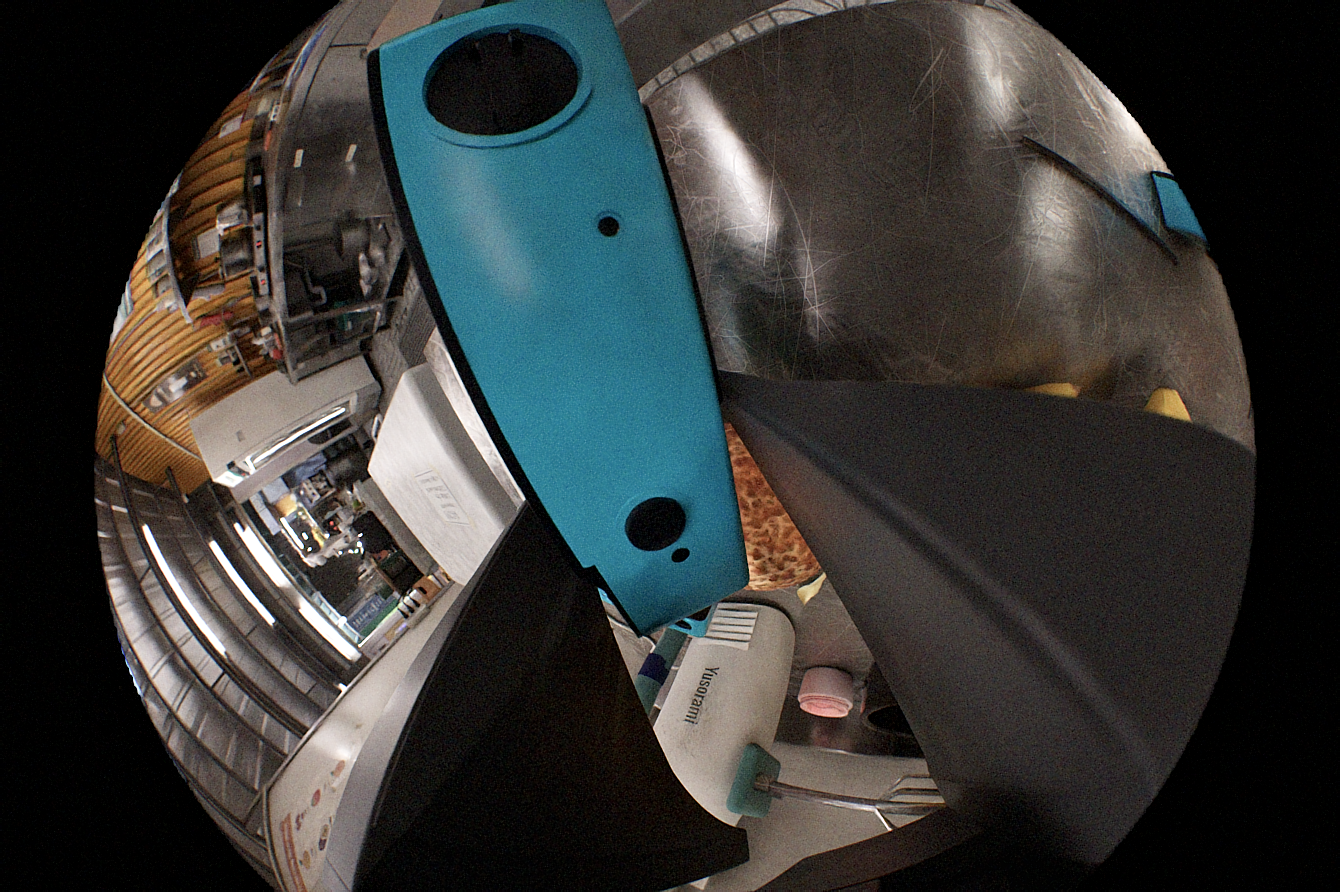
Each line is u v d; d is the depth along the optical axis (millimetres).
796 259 111
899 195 78
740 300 132
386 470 649
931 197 72
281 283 604
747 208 106
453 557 764
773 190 97
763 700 185
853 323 116
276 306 723
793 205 98
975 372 100
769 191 98
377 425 569
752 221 109
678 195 112
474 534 511
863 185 82
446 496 469
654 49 73
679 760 156
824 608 227
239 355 887
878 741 249
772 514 125
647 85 526
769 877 174
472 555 618
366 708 601
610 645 61
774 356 141
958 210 70
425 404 344
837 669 270
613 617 423
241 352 1011
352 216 657
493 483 423
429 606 1103
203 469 1274
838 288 111
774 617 239
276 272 536
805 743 288
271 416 1398
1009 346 87
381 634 3579
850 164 79
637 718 54
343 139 323
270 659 1447
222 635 878
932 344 105
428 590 2390
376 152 466
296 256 888
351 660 2879
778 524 125
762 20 302
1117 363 56
